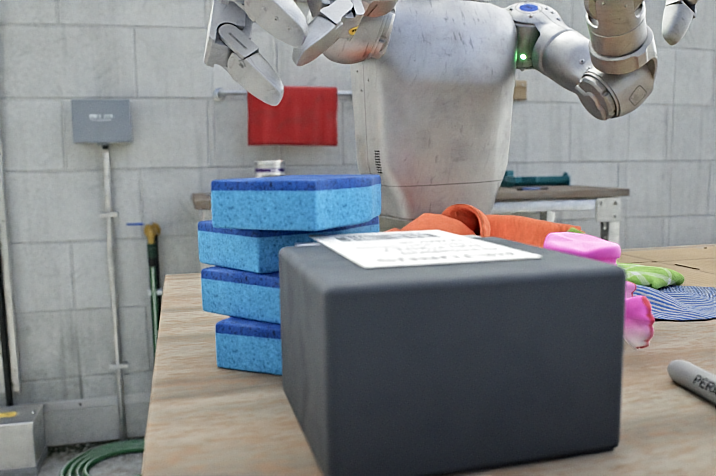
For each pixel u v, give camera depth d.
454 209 0.667
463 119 0.822
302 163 2.244
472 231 0.653
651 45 0.697
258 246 0.364
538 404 0.245
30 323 2.072
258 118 2.097
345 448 0.226
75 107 1.953
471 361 0.235
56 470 1.958
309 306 0.246
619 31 0.672
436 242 0.321
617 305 0.249
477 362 0.236
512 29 0.856
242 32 0.422
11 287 2.016
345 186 0.357
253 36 2.154
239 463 0.253
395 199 0.839
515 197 1.944
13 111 1.991
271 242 0.368
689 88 2.621
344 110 2.262
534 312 0.240
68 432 2.139
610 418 0.254
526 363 0.241
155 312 2.053
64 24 2.001
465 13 0.822
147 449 0.266
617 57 0.699
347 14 0.426
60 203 2.056
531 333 0.240
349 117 2.269
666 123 2.611
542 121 2.464
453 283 0.230
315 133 2.151
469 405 0.237
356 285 0.222
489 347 0.237
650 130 2.594
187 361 0.385
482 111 0.831
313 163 2.254
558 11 2.431
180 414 0.304
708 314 0.468
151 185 2.123
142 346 2.173
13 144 2.001
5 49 1.965
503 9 0.869
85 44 2.023
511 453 0.244
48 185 2.041
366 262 0.261
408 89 0.798
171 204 2.146
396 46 0.792
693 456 0.252
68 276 2.087
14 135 1.999
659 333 0.430
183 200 2.155
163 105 2.105
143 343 2.172
